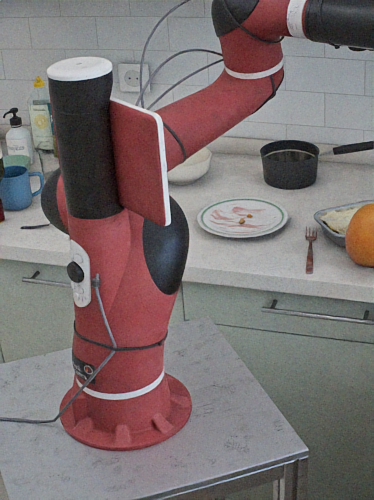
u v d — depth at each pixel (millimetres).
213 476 1215
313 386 1899
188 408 1343
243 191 2079
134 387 1259
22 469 1245
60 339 2067
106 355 1226
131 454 1267
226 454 1256
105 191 1115
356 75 2069
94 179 1102
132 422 1288
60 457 1267
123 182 1112
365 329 1772
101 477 1225
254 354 1901
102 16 2194
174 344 1516
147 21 2164
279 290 1739
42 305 2024
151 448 1277
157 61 2218
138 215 1198
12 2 2250
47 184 1334
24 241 1917
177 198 2065
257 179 2136
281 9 1326
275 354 1883
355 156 2179
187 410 1338
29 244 1903
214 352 1488
